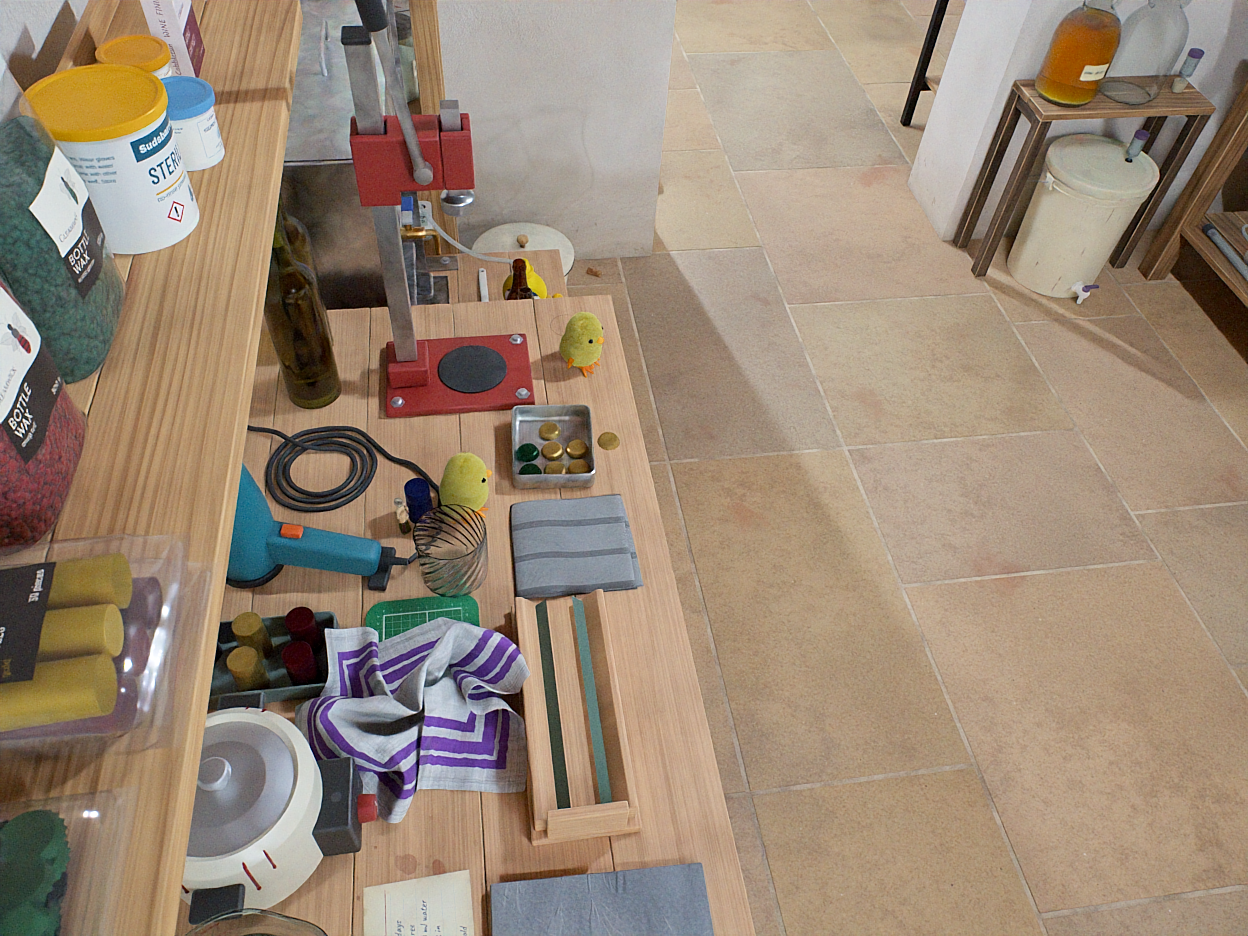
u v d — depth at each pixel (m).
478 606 1.133
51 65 1.032
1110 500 2.493
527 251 2.330
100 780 0.508
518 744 1.016
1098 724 2.069
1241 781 2.000
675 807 0.990
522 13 2.437
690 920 0.907
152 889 0.474
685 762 1.022
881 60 4.054
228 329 0.744
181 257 0.799
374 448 1.292
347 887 0.923
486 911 0.916
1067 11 2.657
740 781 1.943
